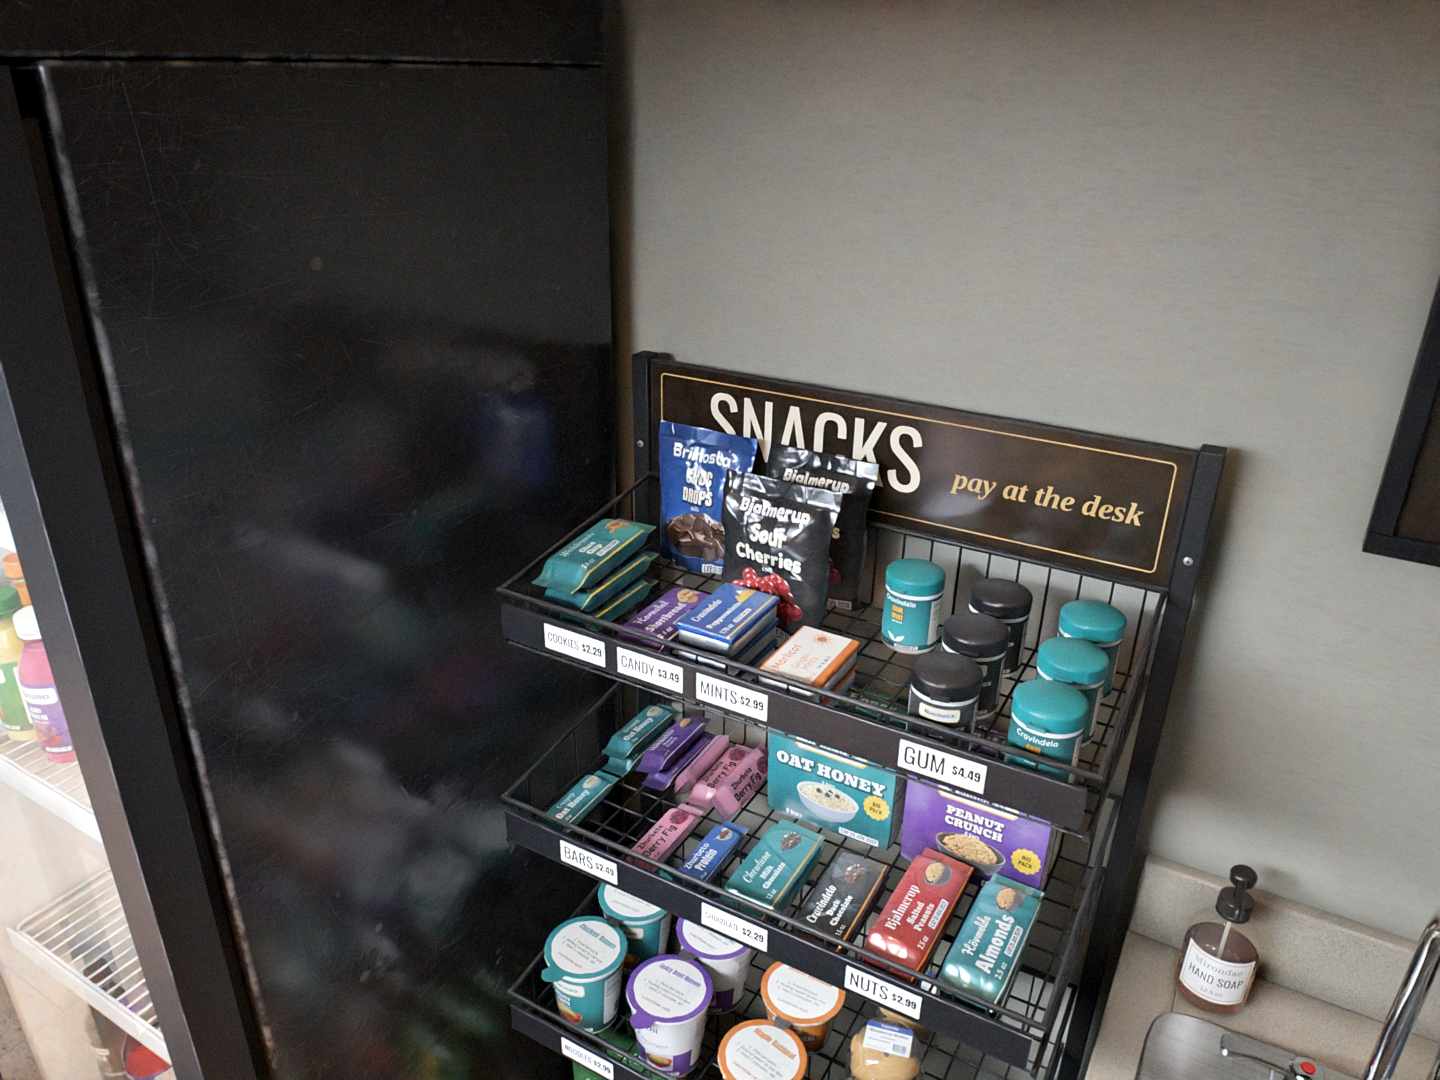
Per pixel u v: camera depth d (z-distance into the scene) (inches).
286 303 30.62
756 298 44.23
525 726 46.42
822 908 39.17
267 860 34.70
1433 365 32.09
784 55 39.87
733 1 40.12
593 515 44.07
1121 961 43.42
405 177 33.52
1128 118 34.65
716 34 40.95
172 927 31.82
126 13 24.71
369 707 37.44
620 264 47.12
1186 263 35.33
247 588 31.64
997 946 36.27
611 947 46.56
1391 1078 38.17
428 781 41.29
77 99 24.19
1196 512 35.77
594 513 47.55
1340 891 40.30
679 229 44.93
